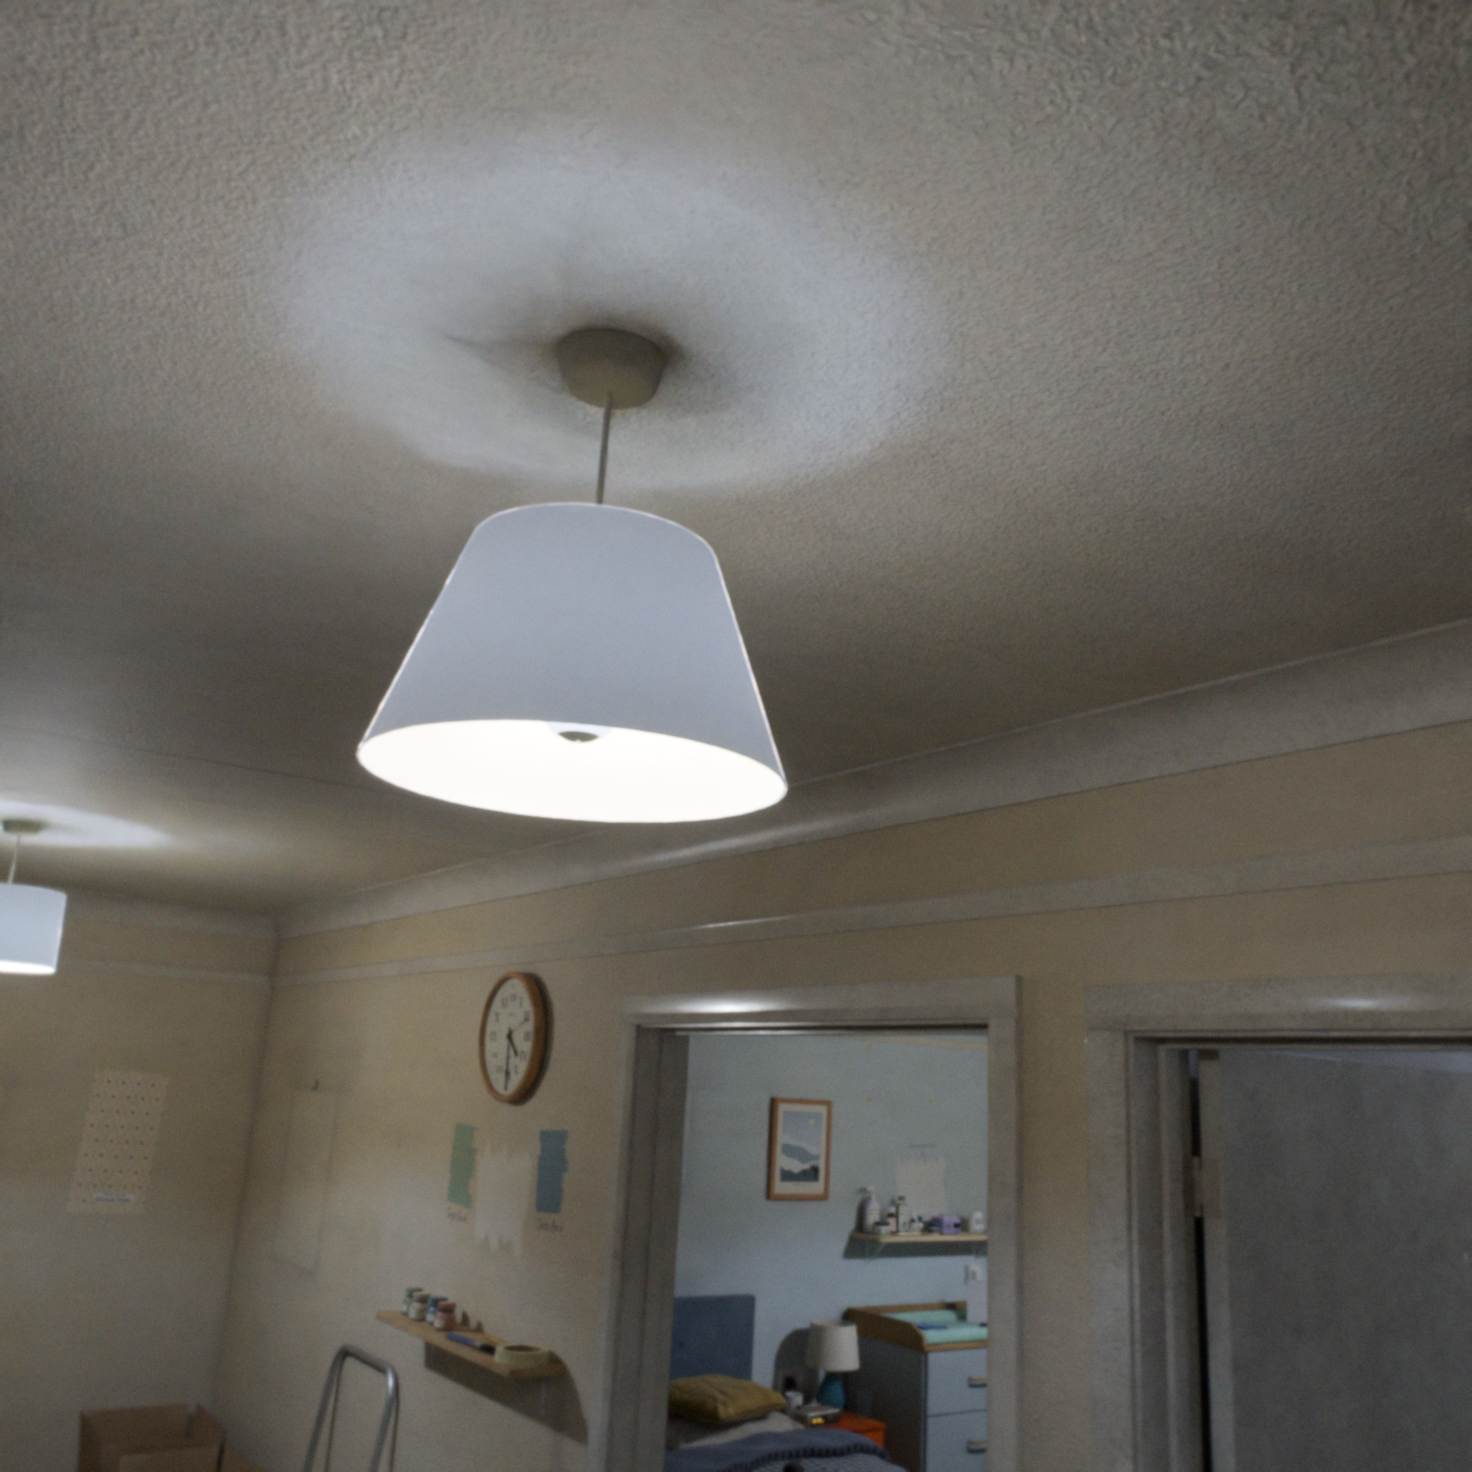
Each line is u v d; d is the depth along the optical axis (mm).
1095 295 932
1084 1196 1848
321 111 796
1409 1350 2008
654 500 1296
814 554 1403
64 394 1153
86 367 1106
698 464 1216
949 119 774
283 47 748
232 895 4477
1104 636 1595
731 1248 5887
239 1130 4805
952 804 2203
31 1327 4330
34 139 834
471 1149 3386
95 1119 4545
